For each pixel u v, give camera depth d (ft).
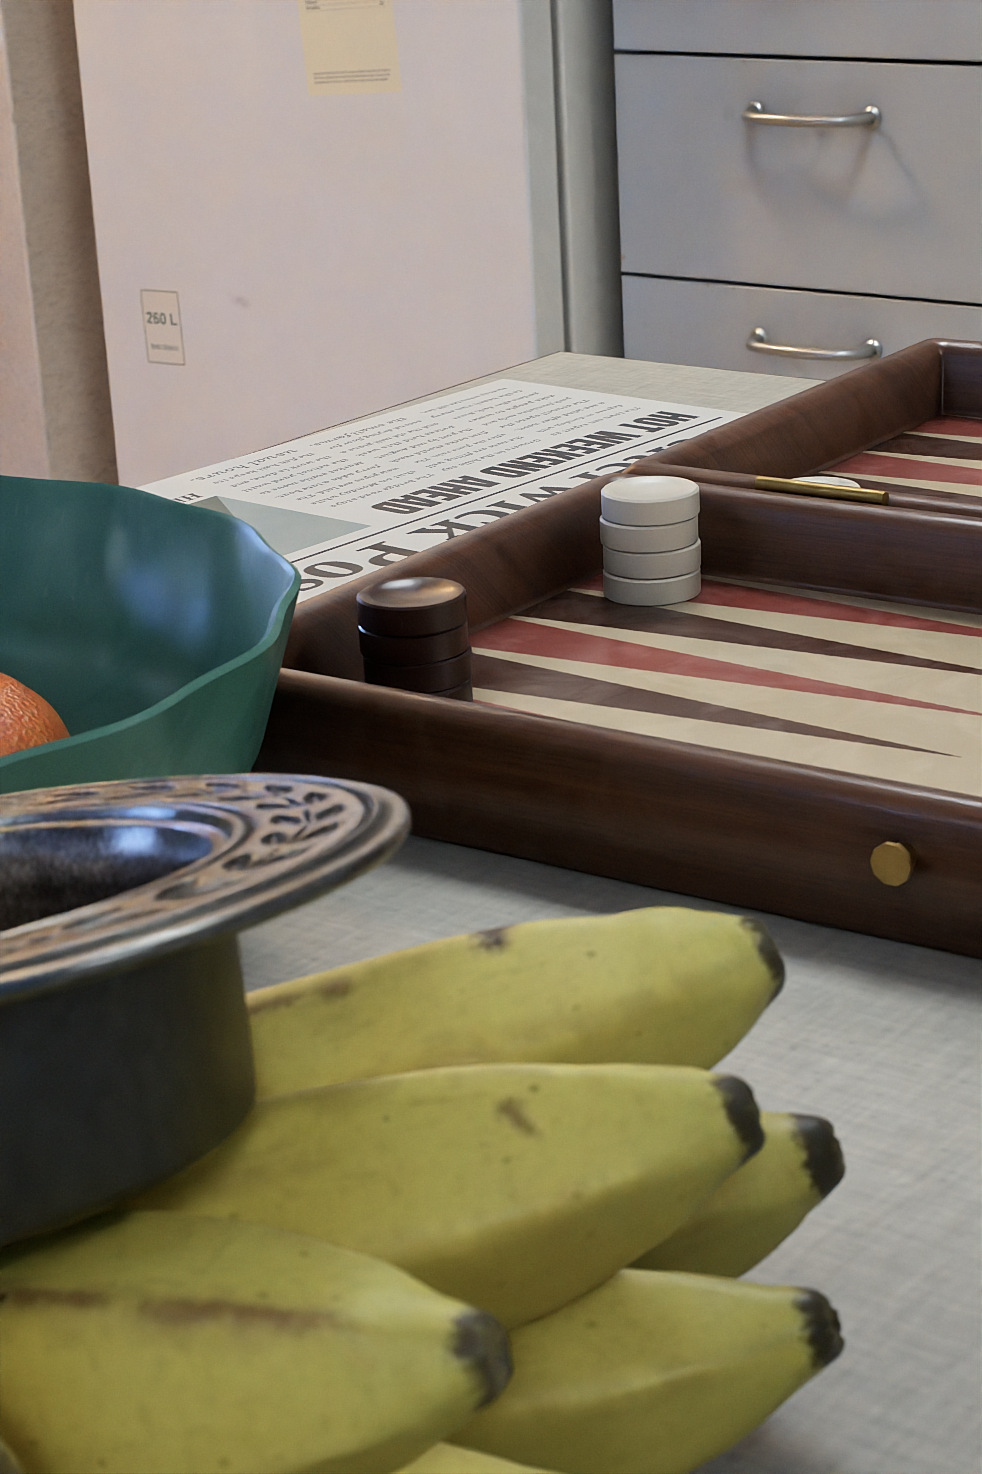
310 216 9.848
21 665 2.245
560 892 2.026
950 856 1.867
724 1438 1.238
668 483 2.598
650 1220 1.210
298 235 9.907
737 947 1.355
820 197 8.982
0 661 2.254
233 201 10.044
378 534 2.857
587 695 2.345
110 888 1.334
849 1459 1.356
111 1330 1.072
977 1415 1.386
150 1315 1.065
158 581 2.166
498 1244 1.186
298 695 2.165
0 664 2.253
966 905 1.871
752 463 2.881
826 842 1.921
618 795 2.012
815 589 2.591
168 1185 1.230
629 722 2.277
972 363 3.168
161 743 1.724
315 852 1.123
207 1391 1.054
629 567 2.564
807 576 2.594
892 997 1.836
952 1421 1.382
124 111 10.235
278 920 2.003
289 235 9.932
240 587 2.067
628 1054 1.332
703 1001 1.338
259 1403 1.048
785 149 9.008
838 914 1.933
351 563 2.763
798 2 8.827
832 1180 1.379
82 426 11.016
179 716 1.734
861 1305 1.486
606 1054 1.326
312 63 9.641
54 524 2.237
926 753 2.178
